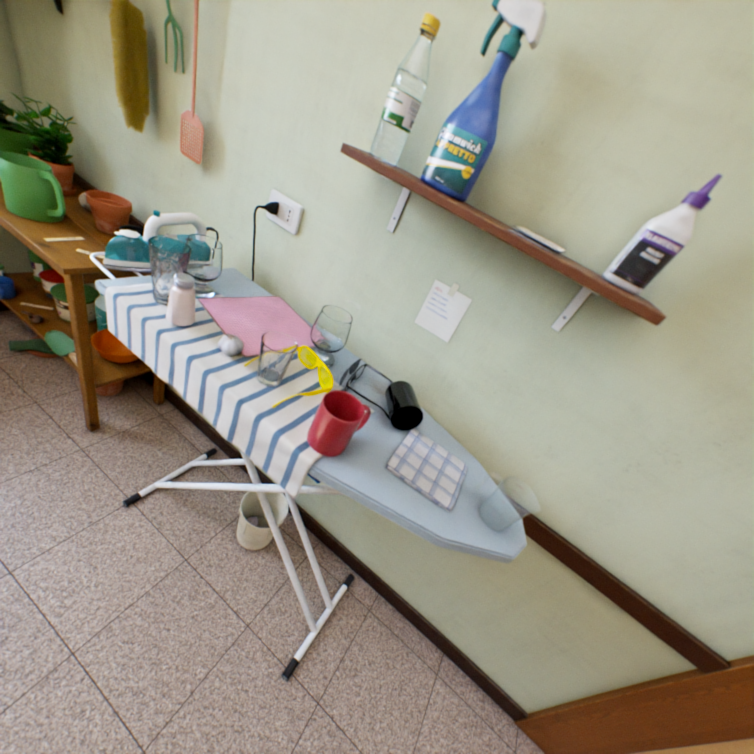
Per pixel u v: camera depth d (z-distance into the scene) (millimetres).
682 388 639
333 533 1361
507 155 646
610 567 834
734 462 641
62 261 970
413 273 820
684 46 504
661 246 521
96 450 1330
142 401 1577
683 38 502
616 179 583
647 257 533
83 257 1021
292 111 827
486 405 847
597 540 826
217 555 1217
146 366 1437
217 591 1136
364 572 1331
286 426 646
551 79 580
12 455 1213
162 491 1310
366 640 1198
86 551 1086
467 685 1217
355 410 644
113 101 1118
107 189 1303
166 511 1261
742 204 527
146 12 936
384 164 625
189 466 1407
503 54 536
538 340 734
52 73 1215
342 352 924
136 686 918
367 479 627
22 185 1010
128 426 1457
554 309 698
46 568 1024
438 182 631
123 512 1205
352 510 1250
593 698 991
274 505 1326
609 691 963
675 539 739
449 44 632
